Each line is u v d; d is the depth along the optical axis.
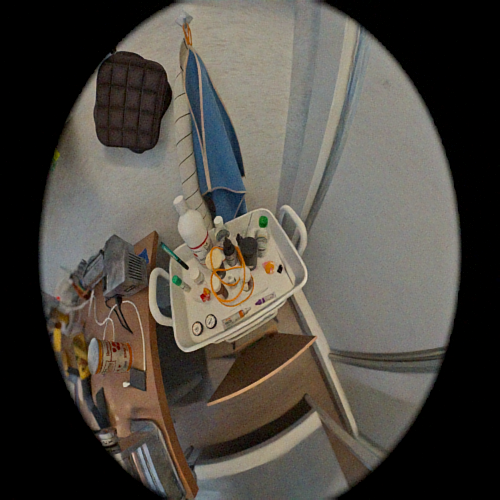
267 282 0.371
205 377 0.672
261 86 0.228
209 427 0.477
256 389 0.634
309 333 0.689
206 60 0.133
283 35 0.110
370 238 0.245
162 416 0.121
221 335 0.241
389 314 0.199
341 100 0.156
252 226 0.474
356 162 0.216
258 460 0.265
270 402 0.580
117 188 0.212
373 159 0.166
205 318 0.323
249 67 0.177
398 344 0.155
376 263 0.239
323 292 0.551
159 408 0.129
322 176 0.347
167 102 0.161
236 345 0.796
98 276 0.175
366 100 0.108
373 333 0.264
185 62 0.109
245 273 0.292
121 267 0.172
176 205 0.213
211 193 0.405
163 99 0.145
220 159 0.278
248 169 0.439
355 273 0.331
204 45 0.102
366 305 0.295
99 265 0.170
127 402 0.110
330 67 0.107
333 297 0.480
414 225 0.106
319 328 0.657
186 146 0.233
